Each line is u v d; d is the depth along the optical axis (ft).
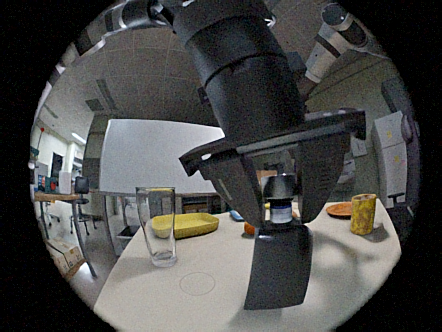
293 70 0.236
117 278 0.230
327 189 0.208
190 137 3.360
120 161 2.283
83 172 4.687
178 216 1.549
